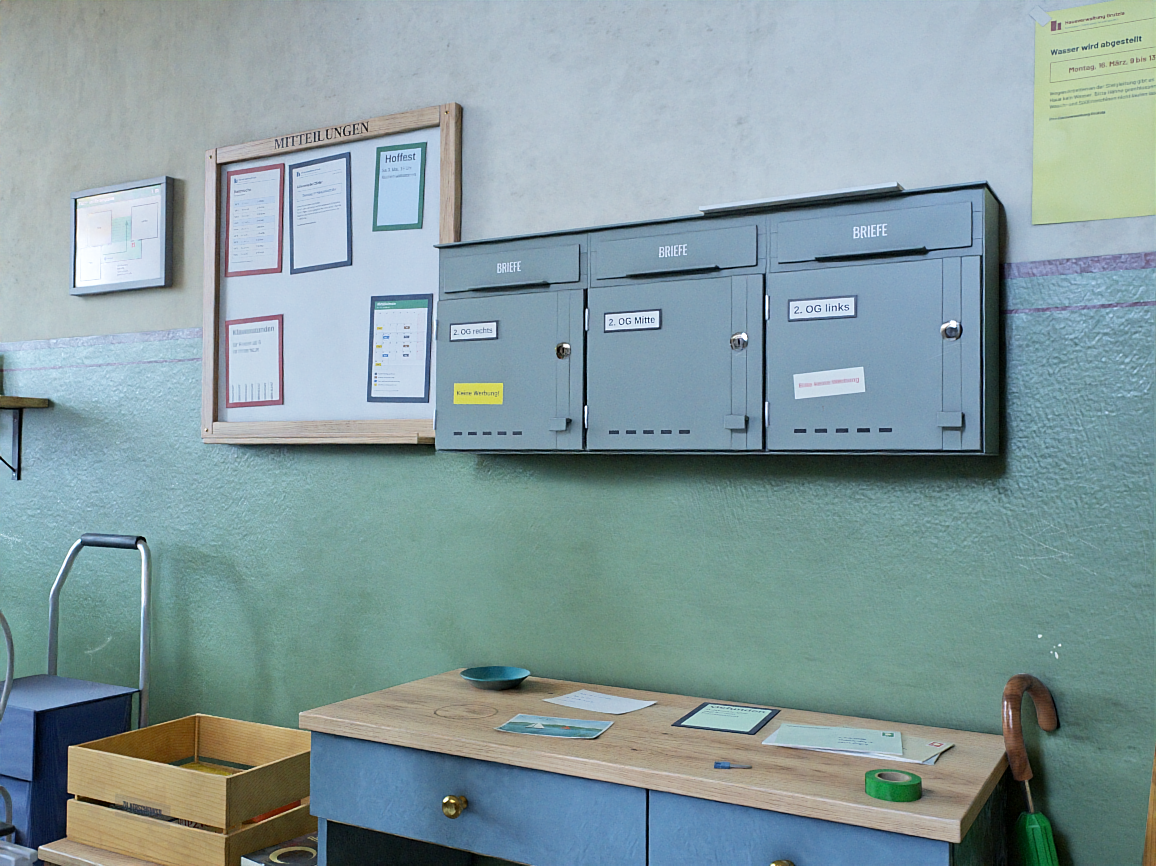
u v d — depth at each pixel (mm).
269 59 2264
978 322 1422
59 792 2055
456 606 1989
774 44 1712
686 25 1789
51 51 2628
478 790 1461
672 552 1776
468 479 1983
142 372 2435
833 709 1637
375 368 2086
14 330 2675
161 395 2402
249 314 2260
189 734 2211
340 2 2169
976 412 1420
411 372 2042
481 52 1994
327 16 2186
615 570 1828
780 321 1557
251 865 1757
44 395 2607
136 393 2443
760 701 1695
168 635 2371
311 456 2176
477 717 1585
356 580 2110
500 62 1973
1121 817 1443
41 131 2640
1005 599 1520
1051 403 1497
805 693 1659
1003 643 1520
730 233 1605
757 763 1354
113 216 2473
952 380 1436
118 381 2475
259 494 2245
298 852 1792
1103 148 1474
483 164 1986
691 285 1627
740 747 1429
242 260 2272
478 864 1951
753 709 1645
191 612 2337
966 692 1543
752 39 1731
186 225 2377
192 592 2337
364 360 2102
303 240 2187
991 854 1384
